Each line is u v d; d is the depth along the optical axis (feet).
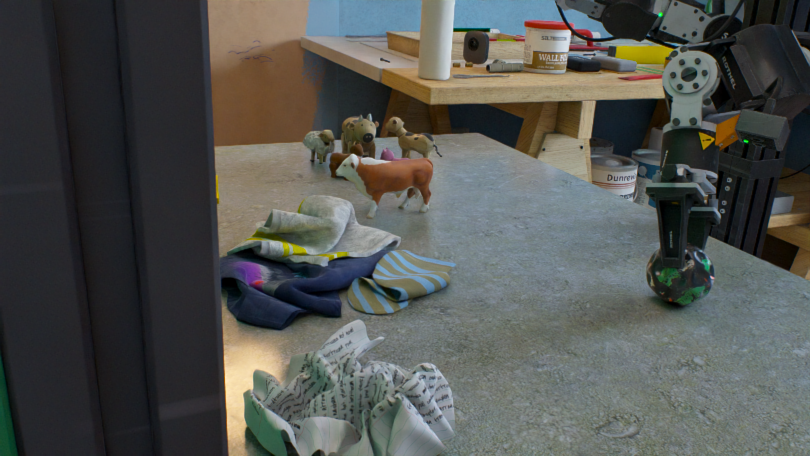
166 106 0.414
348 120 3.824
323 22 7.889
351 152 3.486
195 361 0.476
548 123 5.595
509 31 8.810
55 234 0.413
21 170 0.394
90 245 0.452
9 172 0.392
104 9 0.411
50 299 0.424
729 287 2.518
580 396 1.819
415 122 8.418
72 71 0.415
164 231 0.438
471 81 5.117
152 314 0.453
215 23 7.458
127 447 0.509
